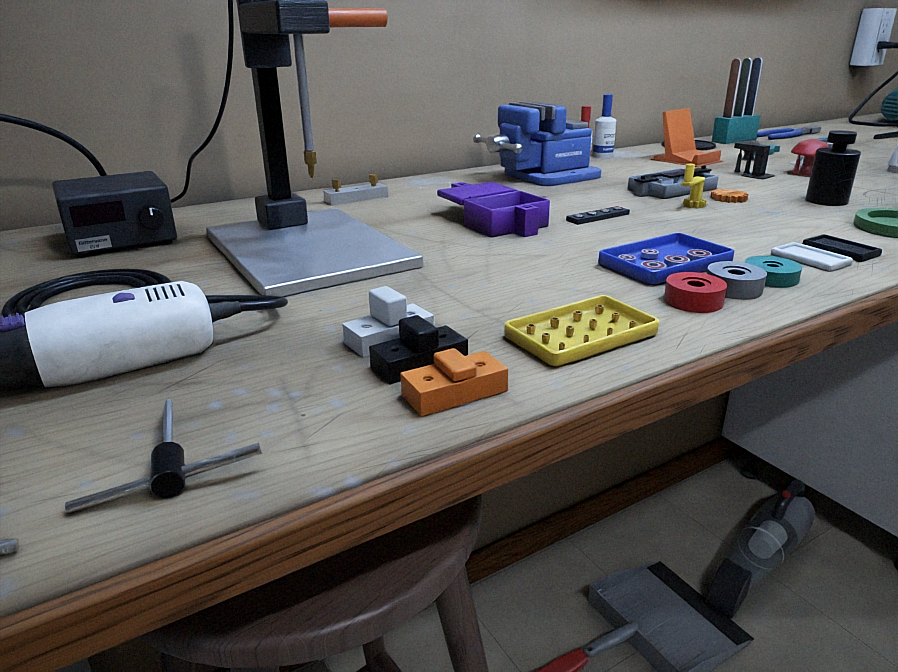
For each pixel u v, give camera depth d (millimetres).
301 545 304
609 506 1590
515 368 429
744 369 454
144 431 367
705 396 441
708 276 532
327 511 307
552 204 815
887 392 1343
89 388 411
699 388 433
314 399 396
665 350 450
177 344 429
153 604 274
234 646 429
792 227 714
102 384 415
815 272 586
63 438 361
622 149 1161
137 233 659
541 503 1460
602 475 1544
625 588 1398
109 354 407
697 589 1398
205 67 793
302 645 433
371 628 449
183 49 774
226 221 759
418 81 943
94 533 293
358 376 421
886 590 1390
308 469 334
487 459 350
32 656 254
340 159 925
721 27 1219
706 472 1760
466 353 436
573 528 1543
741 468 1763
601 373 422
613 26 1089
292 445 353
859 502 1450
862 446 1415
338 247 627
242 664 435
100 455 346
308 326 492
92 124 753
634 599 1371
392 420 374
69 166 757
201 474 331
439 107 976
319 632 436
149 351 420
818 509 1622
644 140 1221
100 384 415
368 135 933
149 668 1069
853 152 778
